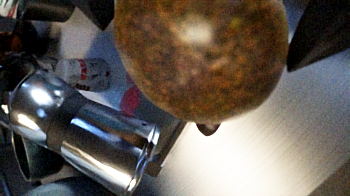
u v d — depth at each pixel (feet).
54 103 0.390
